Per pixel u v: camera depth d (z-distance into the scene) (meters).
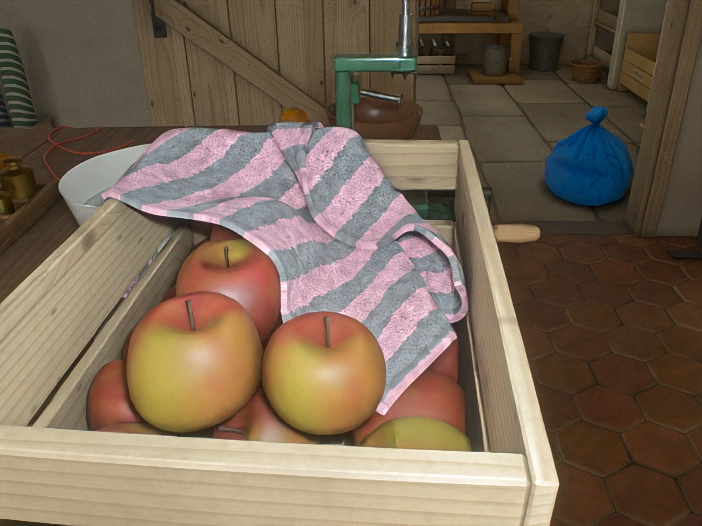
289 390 0.305
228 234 0.437
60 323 0.355
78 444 0.225
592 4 4.981
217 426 0.373
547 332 1.835
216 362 0.306
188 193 0.466
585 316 1.894
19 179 0.754
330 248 0.486
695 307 1.922
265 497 0.221
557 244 2.315
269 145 0.523
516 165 3.060
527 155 3.186
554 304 1.965
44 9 2.070
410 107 0.982
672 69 2.057
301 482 0.215
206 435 0.423
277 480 0.216
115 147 1.009
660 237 2.348
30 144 1.040
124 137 1.056
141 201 0.426
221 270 0.376
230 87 2.041
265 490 0.219
